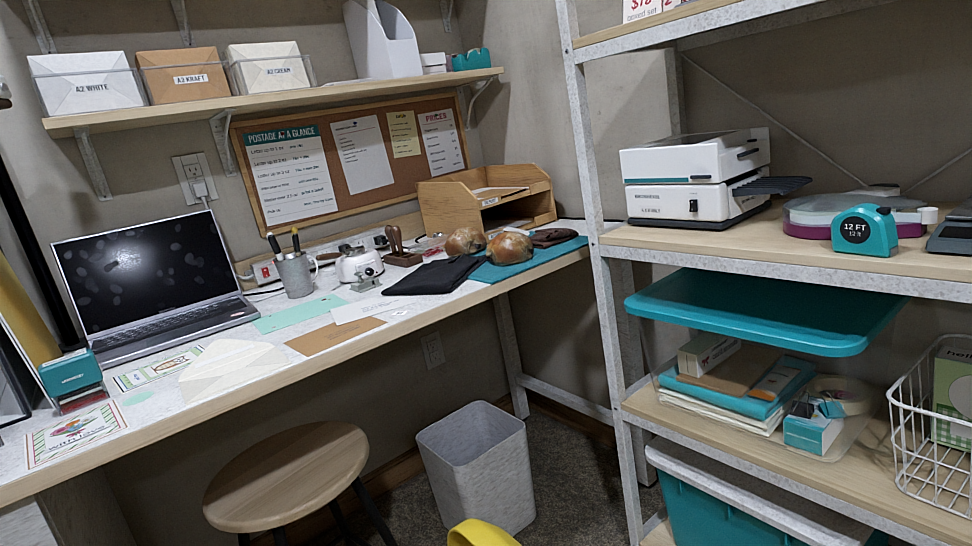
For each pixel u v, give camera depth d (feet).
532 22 4.646
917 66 2.699
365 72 4.677
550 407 6.209
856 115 2.971
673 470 3.441
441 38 5.346
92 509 3.027
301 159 4.595
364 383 5.225
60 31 3.573
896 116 2.830
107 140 3.789
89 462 2.181
